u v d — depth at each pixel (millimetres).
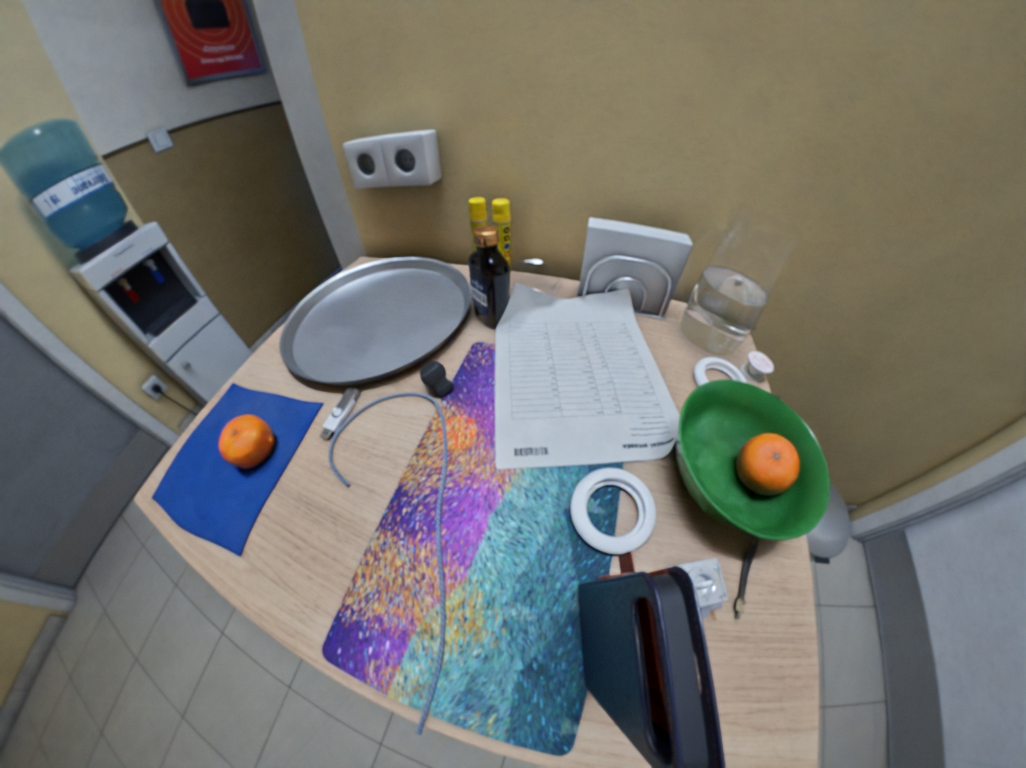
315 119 393
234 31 702
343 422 323
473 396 342
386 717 549
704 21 196
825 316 399
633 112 303
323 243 1757
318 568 220
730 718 135
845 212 278
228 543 220
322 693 568
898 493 629
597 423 315
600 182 388
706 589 189
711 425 295
